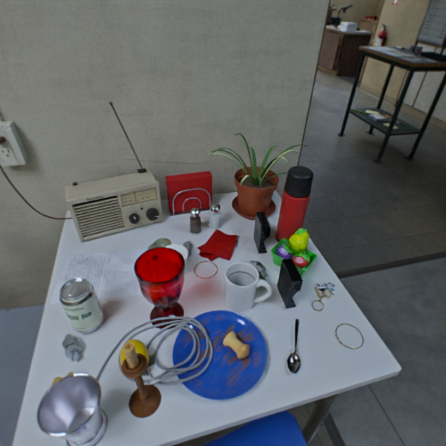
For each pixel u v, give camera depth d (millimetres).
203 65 884
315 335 703
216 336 681
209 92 935
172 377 613
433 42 2827
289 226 887
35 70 782
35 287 1204
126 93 873
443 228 2305
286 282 728
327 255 2004
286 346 678
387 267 1944
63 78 809
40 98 822
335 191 2640
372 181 2814
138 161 917
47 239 1089
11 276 1142
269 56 919
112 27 772
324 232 2190
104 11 748
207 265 857
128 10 760
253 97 982
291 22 879
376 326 1600
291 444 763
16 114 829
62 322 695
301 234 819
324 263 888
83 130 901
